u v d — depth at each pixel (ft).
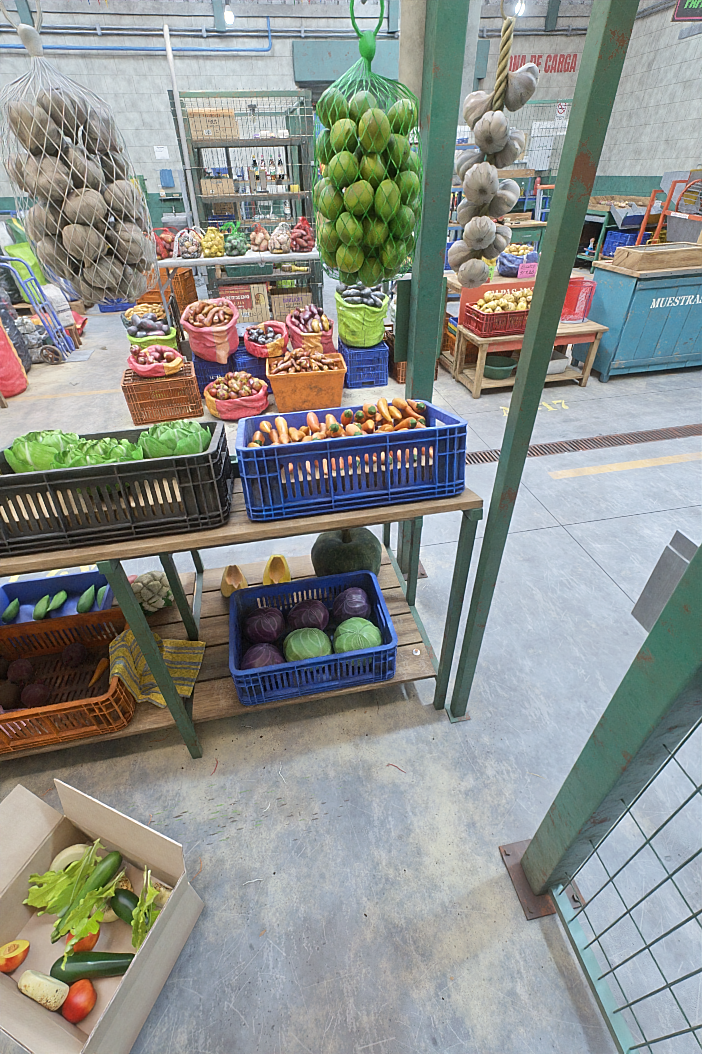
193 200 14.033
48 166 1.968
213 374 12.513
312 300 16.753
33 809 3.908
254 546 7.709
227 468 3.931
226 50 23.083
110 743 5.113
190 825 4.452
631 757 2.486
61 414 12.198
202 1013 3.480
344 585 5.856
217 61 23.442
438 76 3.720
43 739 4.465
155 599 5.673
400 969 3.629
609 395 12.174
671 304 11.773
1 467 3.619
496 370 12.274
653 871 4.080
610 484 8.871
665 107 22.240
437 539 7.718
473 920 3.846
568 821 3.212
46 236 2.144
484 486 8.943
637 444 10.066
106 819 3.725
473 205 2.558
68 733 4.501
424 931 3.799
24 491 3.027
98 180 2.092
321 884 4.060
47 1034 2.894
